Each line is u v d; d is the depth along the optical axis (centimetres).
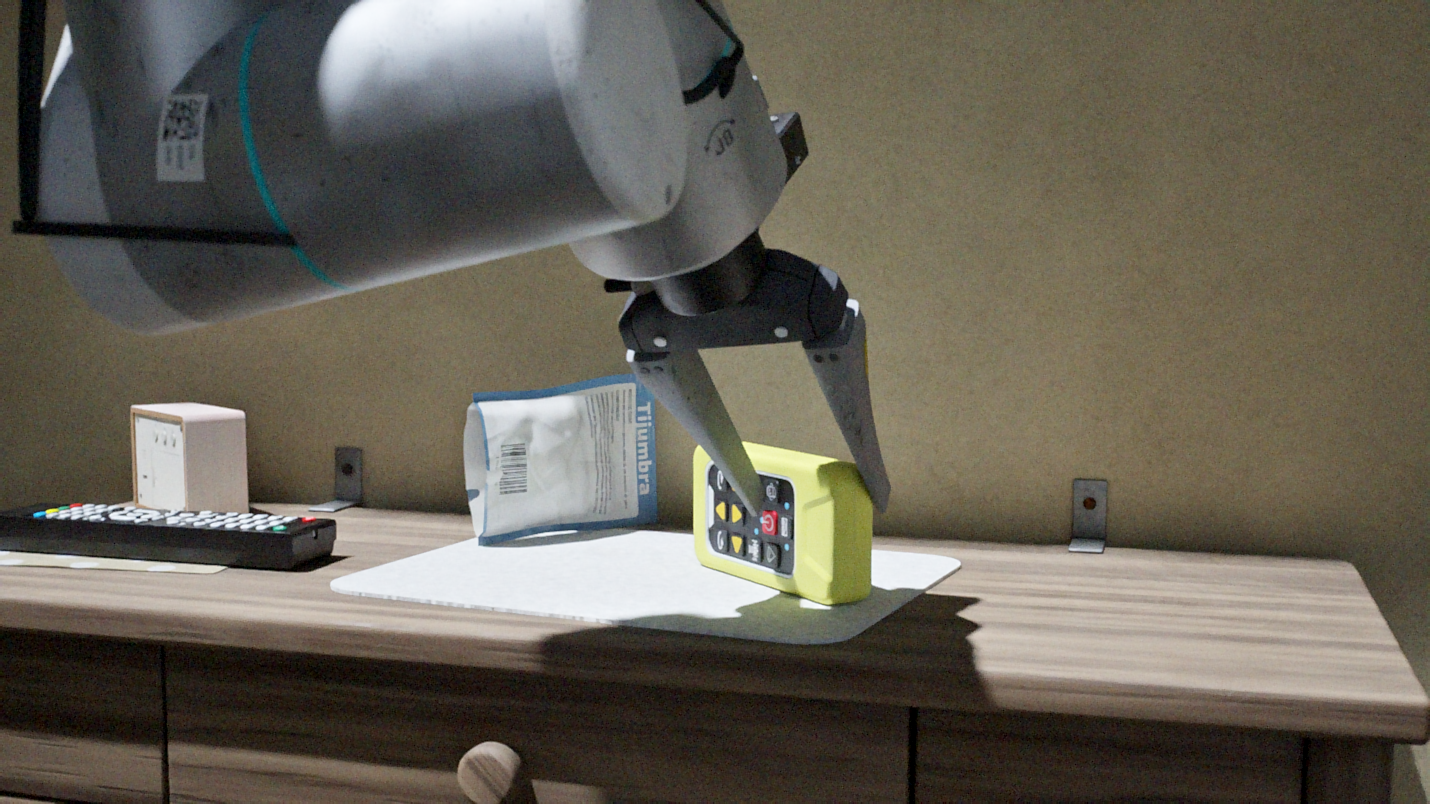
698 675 72.7
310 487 114.0
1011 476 100.6
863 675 70.6
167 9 53.0
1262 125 94.7
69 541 92.3
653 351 74.1
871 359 102.3
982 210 99.6
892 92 100.4
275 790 81.1
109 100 53.3
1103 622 77.9
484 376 109.6
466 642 75.7
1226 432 96.8
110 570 89.1
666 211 53.8
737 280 69.3
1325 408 95.2
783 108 102.4
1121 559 93.9
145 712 82.9
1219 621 78.2
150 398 116.9
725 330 71.8
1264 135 94.7
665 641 73.9
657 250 64.5
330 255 53.4
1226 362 96.5
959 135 99.5
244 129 51.7
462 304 109.6
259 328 113.9
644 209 52.0
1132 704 67.6
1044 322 99.2
